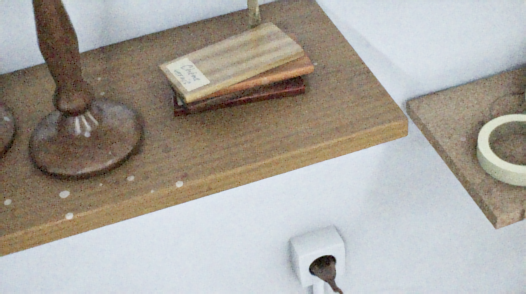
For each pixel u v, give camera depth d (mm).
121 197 710
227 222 1104
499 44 1072
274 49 796
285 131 756
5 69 866
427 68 1056
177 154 745
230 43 810
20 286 1055
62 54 688
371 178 1142
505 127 987
